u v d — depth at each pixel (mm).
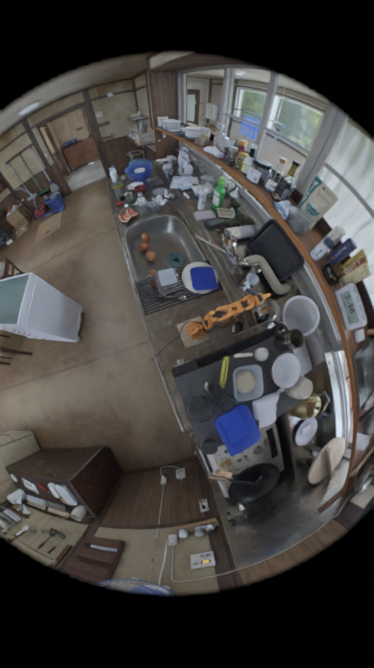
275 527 263
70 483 709
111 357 1770
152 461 1475
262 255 888
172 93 442
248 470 694
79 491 713
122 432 1568
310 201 382
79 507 608
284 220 478
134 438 1550
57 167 1818
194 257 1228
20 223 2318
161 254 1300
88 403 1650
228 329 955
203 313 982
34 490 617
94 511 654
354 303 322
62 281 2028
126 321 1860
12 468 693
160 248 1315
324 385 672
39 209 2316
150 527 533
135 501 877
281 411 532
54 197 2232
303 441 643
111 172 1201
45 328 1182
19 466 783
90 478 932
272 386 560
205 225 984
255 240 892
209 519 489
